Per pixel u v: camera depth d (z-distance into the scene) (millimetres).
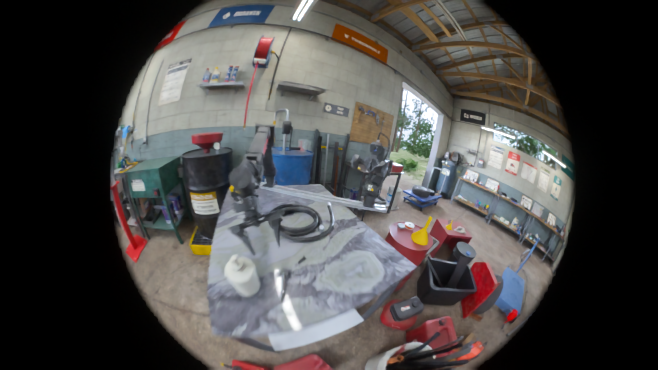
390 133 2478
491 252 1404
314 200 819
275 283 297
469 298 647
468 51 1367
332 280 351
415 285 1079
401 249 887
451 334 295
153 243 445
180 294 317
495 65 1197
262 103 1349
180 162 930
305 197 820
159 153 707
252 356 232
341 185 2249
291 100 1510
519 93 1200
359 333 620
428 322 488
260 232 474
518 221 1793
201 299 442
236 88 1064
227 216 494
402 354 361
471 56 1470
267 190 822
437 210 2983
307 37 1181
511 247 1370
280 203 712
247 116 1318
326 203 773
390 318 685
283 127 1064
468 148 3399
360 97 1942
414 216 2562
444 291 703
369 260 448
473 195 3326
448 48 1641
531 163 1407
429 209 2981
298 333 453
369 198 790
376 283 354
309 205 754
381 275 386
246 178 298
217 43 616
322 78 1566
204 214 870
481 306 452
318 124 1810
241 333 121
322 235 522
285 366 206
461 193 3708
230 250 344
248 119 1339
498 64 1081
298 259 403
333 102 1783
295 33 1079
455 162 3532
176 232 730
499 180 2515
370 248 510
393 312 693
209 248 890
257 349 312
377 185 784
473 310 491
